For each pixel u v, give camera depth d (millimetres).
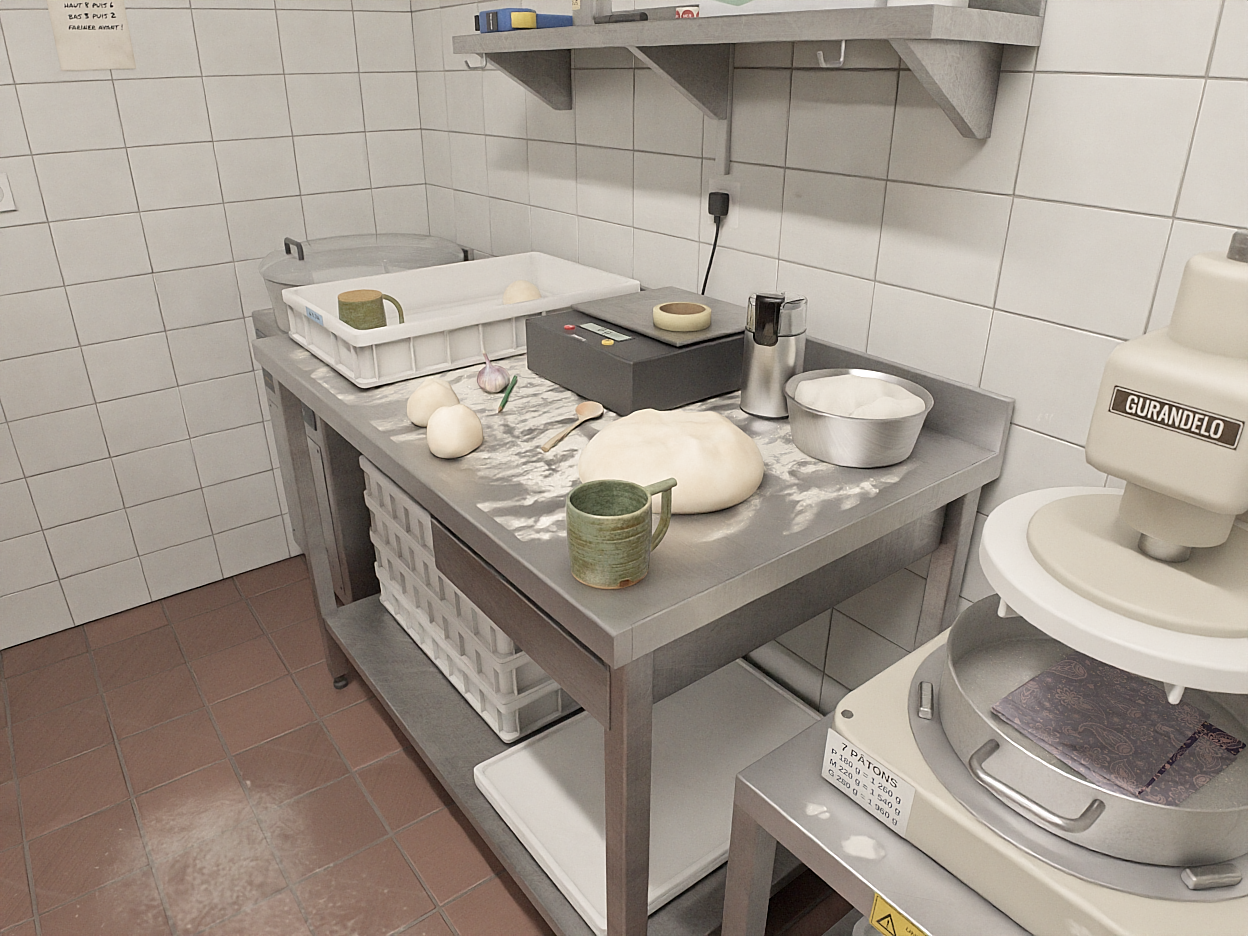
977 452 1174
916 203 1199
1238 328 628
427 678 1737
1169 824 686
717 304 1480
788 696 1637
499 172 2092
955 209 1153
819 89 1278
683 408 1325
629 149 1676
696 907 1253
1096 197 999
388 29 2220
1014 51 1029
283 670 2094
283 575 2491
